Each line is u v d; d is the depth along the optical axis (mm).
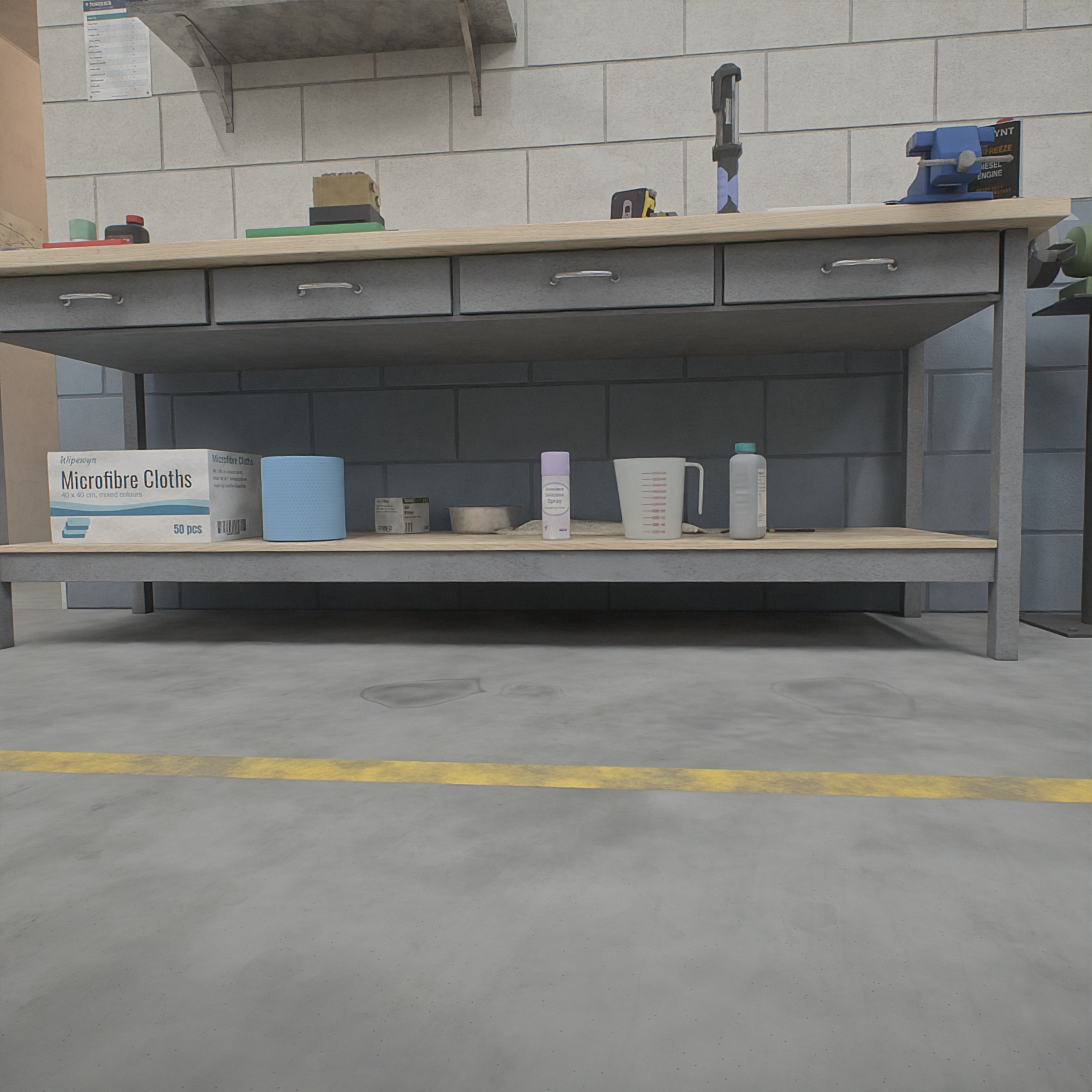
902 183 2166
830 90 2171
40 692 1436
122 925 649
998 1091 458
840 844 780
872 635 1891
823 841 787
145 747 1111
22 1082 475
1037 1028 511
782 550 1643
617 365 2283
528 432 2323
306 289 1710
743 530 1684
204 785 962
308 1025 523
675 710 1265
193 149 2384
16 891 707
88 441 2481
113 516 1866
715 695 1355
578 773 985
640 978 569
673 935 624
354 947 613
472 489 2352
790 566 1643
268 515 1835
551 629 2031
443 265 1673
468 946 612
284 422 2405
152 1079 476
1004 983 558
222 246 1667
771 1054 491
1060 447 2161
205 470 1843
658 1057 489
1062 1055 487
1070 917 643
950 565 1607
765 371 2237
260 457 2118
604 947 609
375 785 954
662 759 1034
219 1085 471
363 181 1825
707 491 2275
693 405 2265
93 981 574
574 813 864
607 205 2258
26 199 3794
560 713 1256
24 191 3782
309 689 1433
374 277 1692
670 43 2211
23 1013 539
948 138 1460
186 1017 533
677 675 1505
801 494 2246
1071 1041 499
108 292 1761
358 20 2144
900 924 635
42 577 1835
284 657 1721
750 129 2201
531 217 2284
